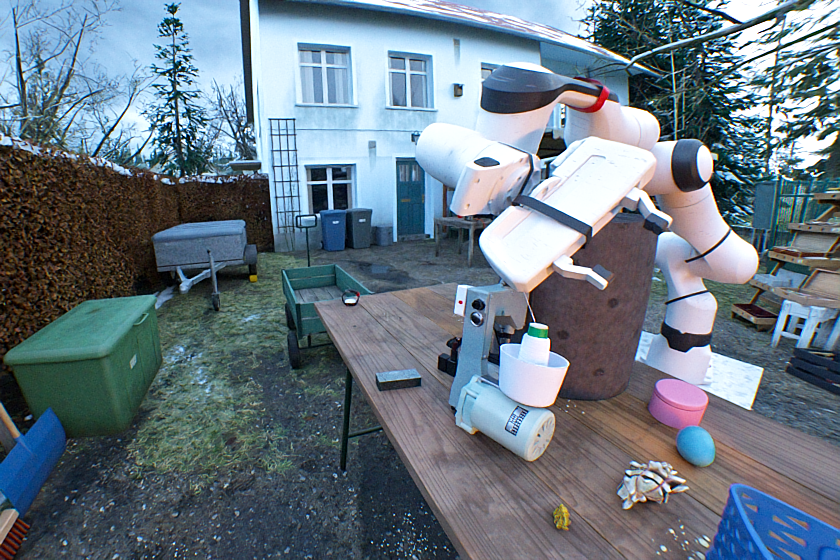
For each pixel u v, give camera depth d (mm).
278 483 1116
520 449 385
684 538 237
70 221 2240
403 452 474
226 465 1207
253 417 1510
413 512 961
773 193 2919
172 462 1214
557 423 492
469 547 308
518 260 288
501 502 362
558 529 305
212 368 1989
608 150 274
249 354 2160
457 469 428
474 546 308
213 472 1169
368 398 635
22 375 1195
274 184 5948
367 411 1522
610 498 327
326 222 5811
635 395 522
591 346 518
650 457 371
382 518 949
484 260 4618
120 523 908
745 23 2184
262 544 870
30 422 1388
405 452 472
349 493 1060
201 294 3620
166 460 1224
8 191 1702
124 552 800
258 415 1525
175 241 3307
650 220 233
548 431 400
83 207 2376
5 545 681
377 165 6418
